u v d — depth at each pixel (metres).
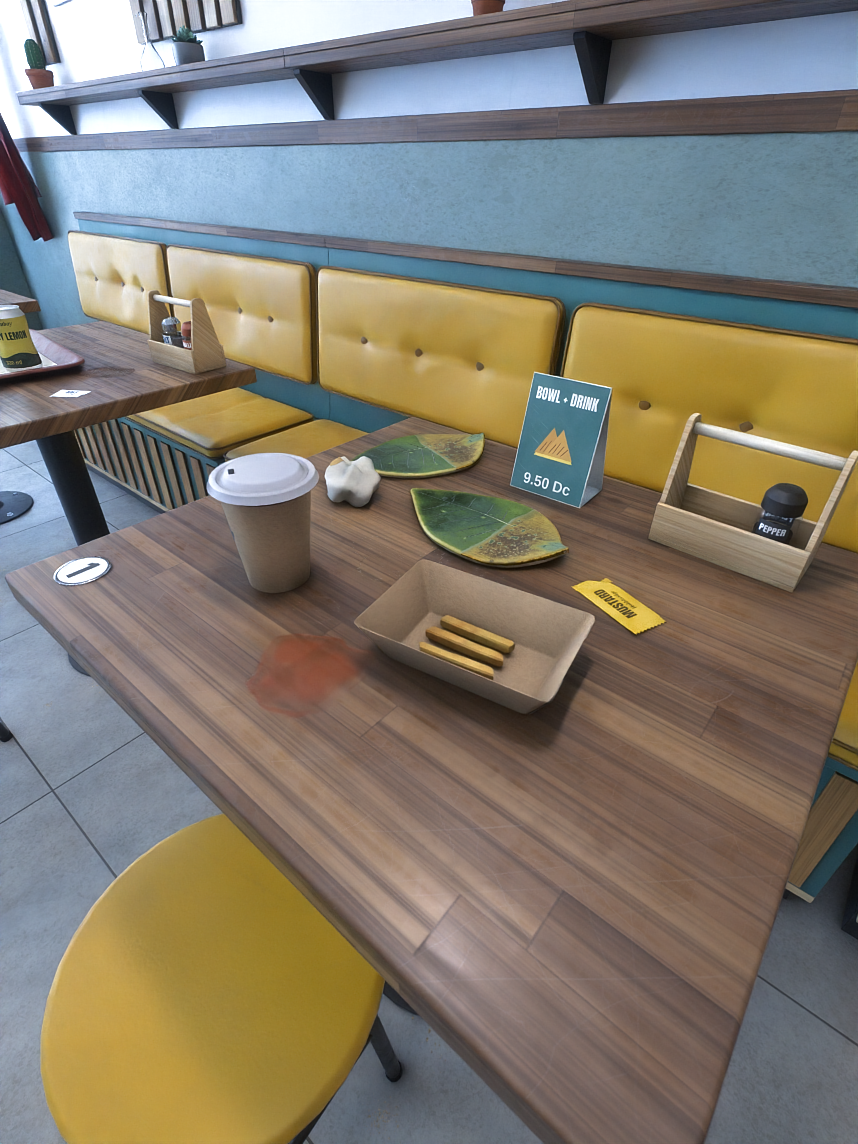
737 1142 0.776
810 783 0.385
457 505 0.687
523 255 1.275
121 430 1.977
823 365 0.930
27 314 3.222
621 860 0.340
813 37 0.860
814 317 0.972
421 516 0.662
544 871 0.334
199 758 0.395
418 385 1.479
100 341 1.361
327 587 0.561
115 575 0.573
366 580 0.572
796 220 0.963
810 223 0.953
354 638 0.500
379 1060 0.842
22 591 0.550
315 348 1.716
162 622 0.514
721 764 0.397
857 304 0.923
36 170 2.557
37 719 1.357
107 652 0.481
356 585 0.565
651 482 1.178
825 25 0.847
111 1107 0.463
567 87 1.095
